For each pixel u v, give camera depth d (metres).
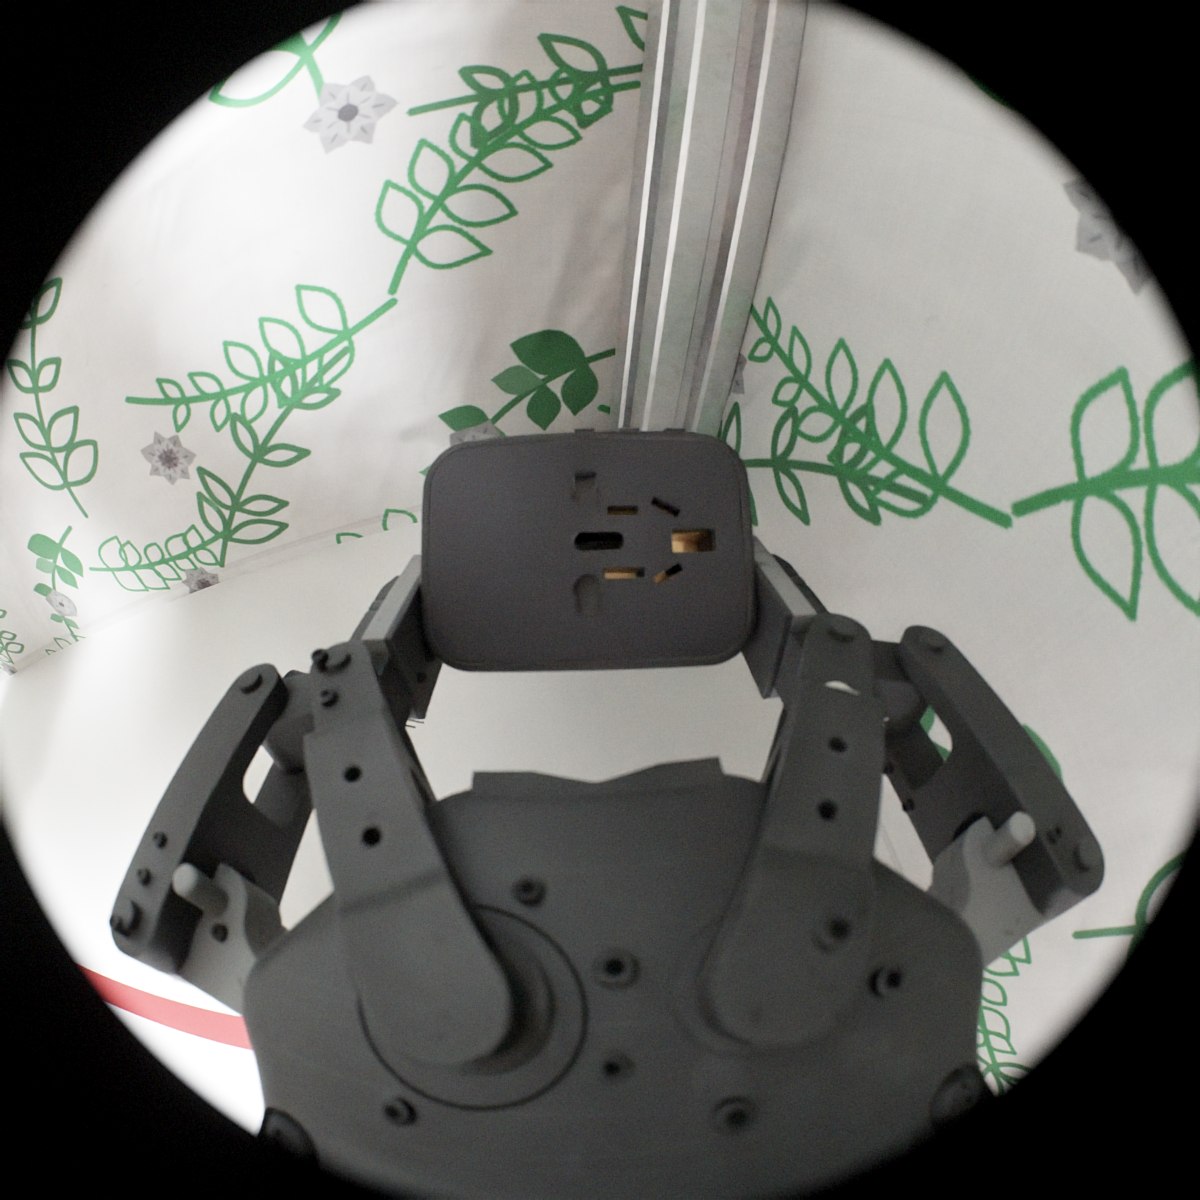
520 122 0.079
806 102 0.056
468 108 0.068
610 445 0.086
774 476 0.156
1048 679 0.062
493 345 0.154
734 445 0.176
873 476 0.109
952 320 0.064
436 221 0.102
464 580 0.085
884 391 0.094
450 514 0.085
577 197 0.110
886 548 0.112
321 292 0.106
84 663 0.134
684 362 0.147
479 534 0.085
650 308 0.133
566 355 0.169
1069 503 0.051
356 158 0.070
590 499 0.089
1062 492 0.052
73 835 0.073
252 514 0.165
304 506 0.177
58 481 0.078
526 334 0.155
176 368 0.092
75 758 0.099
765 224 0.103
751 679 0.175
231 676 0.153
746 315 0.135
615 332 0.166
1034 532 0.062
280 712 0.059
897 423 0.094
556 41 0.051
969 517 0.080
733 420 0.171
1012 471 0.064
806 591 0.086
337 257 0.098
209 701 0.144
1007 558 0.071
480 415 0.180
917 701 0.062
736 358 0.152
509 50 0.051
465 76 0.057
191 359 0.094
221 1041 0.050
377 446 0.171
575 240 0.126
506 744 0.153
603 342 0.169
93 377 0.066
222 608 0.174
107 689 0.131
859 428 0.108
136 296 0.059
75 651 0.136
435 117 0.068
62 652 0.132
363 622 0.082
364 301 0.117
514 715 0.160
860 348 0.096
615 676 0.173
